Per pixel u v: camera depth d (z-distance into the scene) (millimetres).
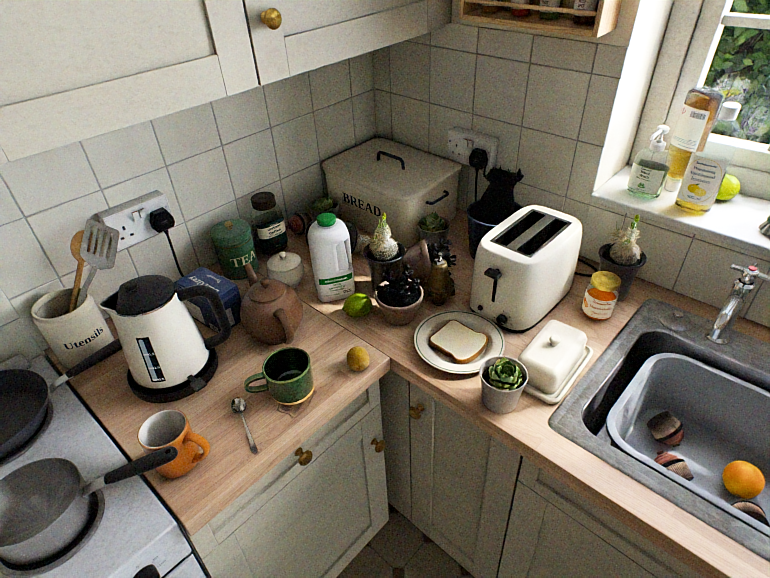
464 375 1075
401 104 1570
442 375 1077
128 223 1166
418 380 1091
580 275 1324
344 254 1207
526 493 1089
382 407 1362
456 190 1511
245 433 983
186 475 918
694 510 832
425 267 1261
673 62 1203
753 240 1083
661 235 1214
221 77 908
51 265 1122
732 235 1100
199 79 881
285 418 1006
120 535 838
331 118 1532
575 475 889
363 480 1387
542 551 1173
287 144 1451
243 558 1090
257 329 1109
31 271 1096
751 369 1064
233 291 1179
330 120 1532
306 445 1108
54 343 1082
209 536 973
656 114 1280
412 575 1632
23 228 1053
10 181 1005
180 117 1195
